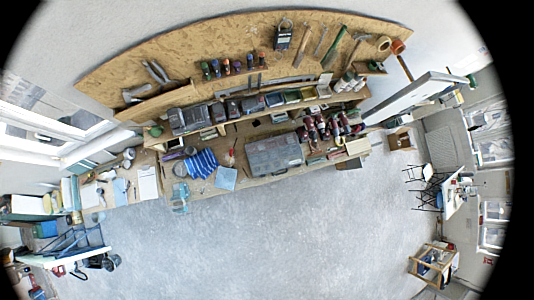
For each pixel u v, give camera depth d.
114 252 1.914
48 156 0.873
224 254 1.942
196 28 0.425
